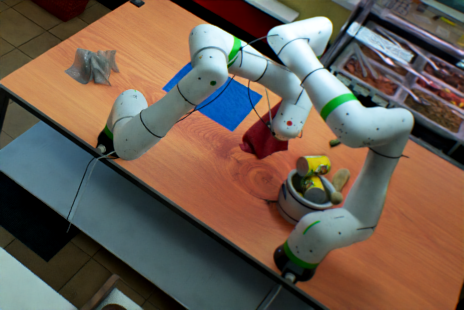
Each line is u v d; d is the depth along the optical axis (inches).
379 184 92.13
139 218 124.64
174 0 179.77
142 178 104.08
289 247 95.54
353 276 99.85
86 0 184.03
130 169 104.89
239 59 94.12
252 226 102.31
